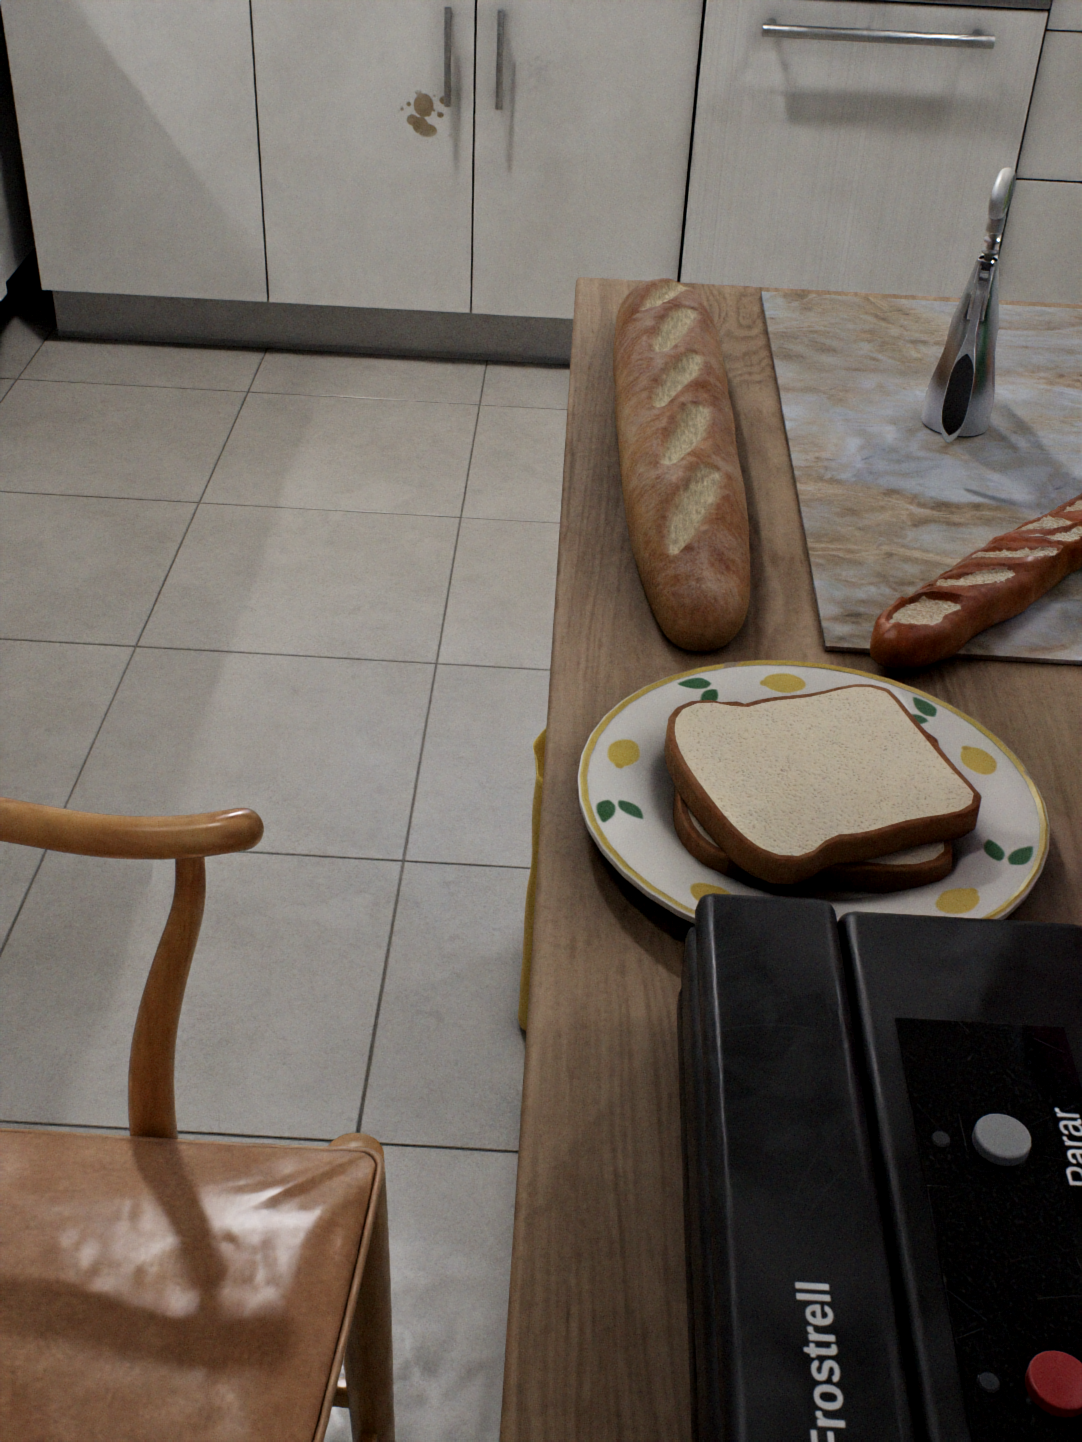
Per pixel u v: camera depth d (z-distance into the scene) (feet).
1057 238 10.115
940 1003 1.766
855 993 1.781
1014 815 2.275
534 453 9.871
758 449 3.285
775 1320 1.428
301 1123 5.669
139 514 9.071
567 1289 1.694
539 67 9.645
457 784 7.236
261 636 8.131
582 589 2.821
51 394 10.254
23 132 9.990
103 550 8.740
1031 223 10.067
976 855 2.207
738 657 2.669
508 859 6.841
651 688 2.480
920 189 9.927
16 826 3.414
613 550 2.934
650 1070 1.941
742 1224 1.508
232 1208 3.570
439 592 8.536
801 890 2.183
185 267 10.450
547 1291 1.691
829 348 3.686
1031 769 2.455
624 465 3.013
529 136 9.882
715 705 2.365
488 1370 4.936
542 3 9.437
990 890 2.144
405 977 6.260
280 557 8.759
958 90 9.582
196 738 7.430
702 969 1.788
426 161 9.995
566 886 2.199
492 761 7.382
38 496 9.190
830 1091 1.642
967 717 2.450
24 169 10.124
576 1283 1.700
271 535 8.945
